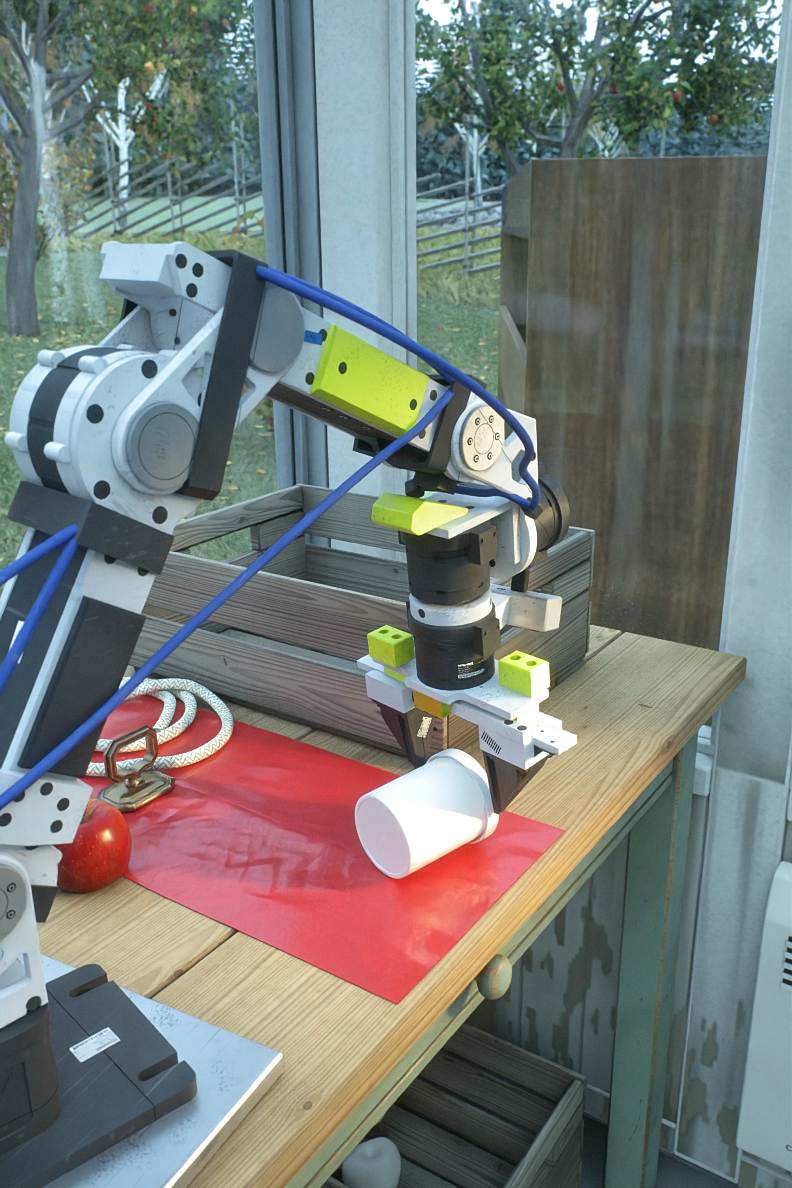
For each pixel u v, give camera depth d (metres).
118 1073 0.566
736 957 1.305
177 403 0.498
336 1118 0.588
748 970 1.301
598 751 0.956
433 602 0.717
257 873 0.780
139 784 0.883
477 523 0.702
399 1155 1.394
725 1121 1.385
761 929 1.274
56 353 0.502
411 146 1.307
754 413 1.106
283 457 1.495
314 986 0.665
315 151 1.324
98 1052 0.580
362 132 1.275
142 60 6.269
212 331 0.503
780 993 1.202
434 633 0.725
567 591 1.068
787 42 0.992
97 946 0.704
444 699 0.739
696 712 1.035
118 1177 0.516
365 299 1.340
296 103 1.317
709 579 1.777
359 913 0.733
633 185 1.579
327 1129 0.581
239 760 0.944
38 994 0.516
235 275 0.499
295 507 1.293
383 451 0.606
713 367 1.661
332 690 0.963
